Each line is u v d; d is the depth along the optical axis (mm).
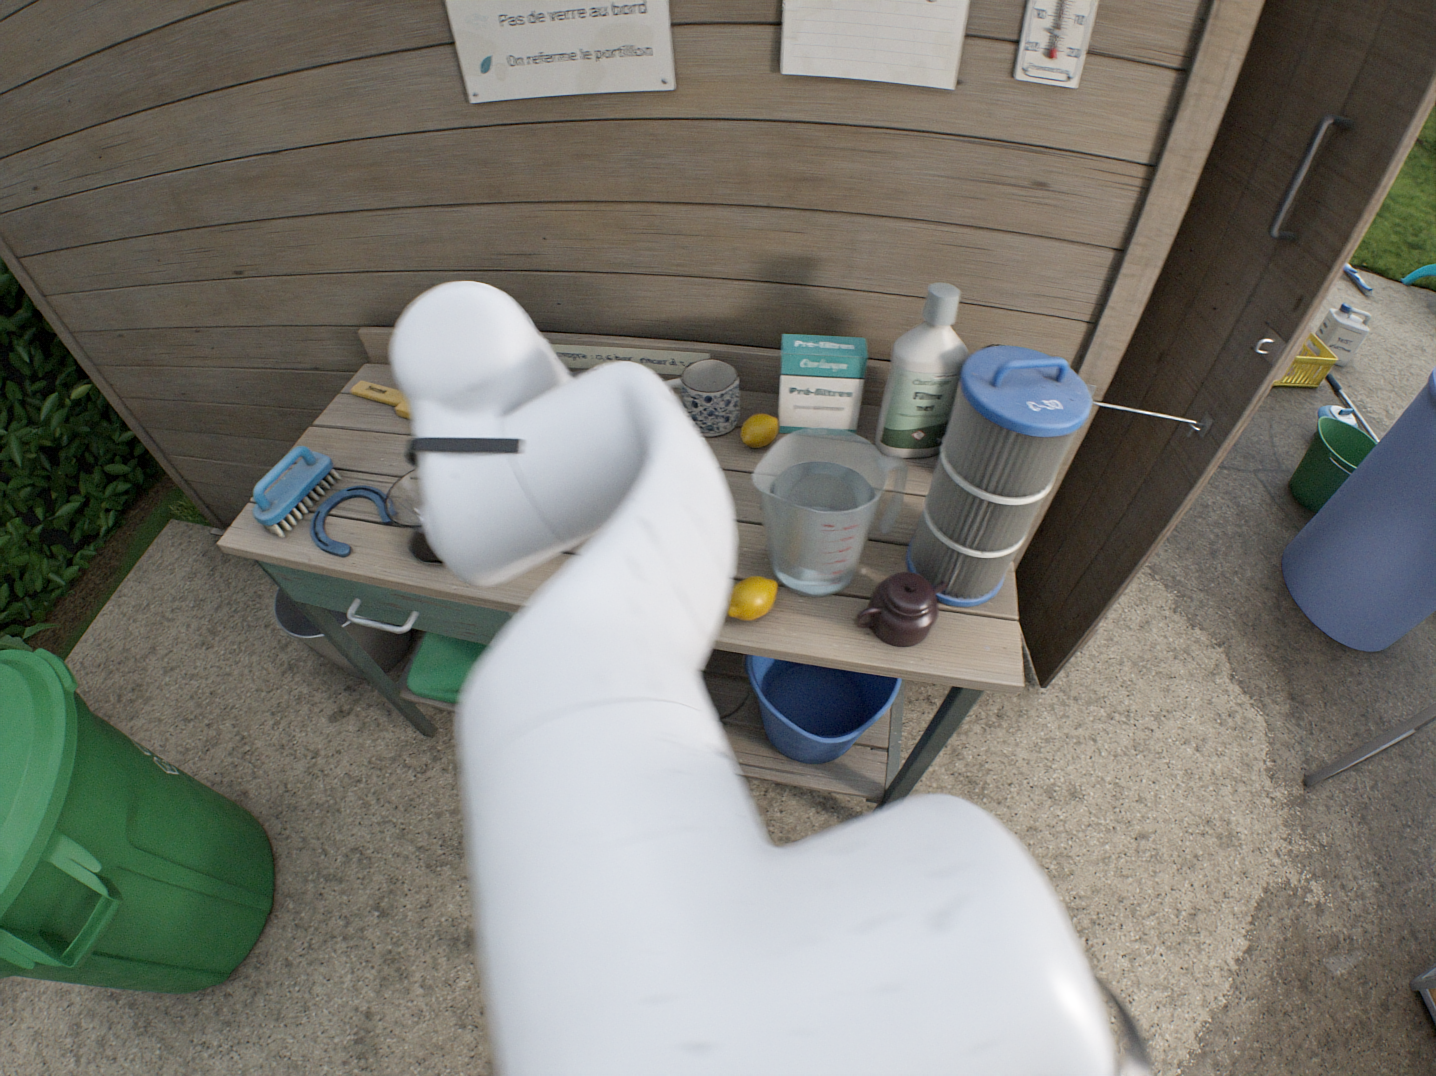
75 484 1899
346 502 946
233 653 1718
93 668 1694
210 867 1091
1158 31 547
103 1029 1060
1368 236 3354
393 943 1232
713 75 716
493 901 144
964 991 111
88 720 896
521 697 177
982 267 835
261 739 1544
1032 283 832
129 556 2001
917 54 639
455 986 1179
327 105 819
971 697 782
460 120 817
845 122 729
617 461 289
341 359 1256
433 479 289
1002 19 589
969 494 654
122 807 888
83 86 811
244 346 1281
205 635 1762
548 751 162
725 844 149
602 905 130
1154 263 746
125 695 1631
